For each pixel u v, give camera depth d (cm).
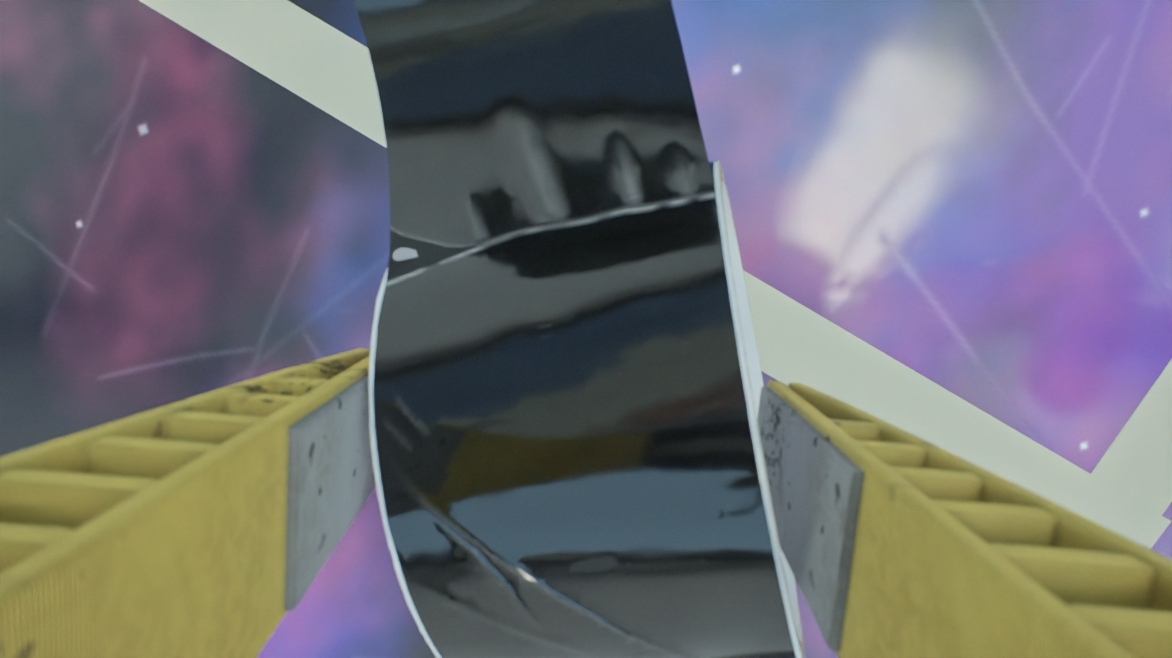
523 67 10.5
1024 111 32.4
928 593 5.8
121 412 37.8
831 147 33.3
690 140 9.6
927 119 32.8
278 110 35.5
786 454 9.4
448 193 10.3
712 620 8.7
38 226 37.2
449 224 10.0
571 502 8.4
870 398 34.2
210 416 7.0
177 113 35.9
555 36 10.4
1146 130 32.0
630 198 9.4
